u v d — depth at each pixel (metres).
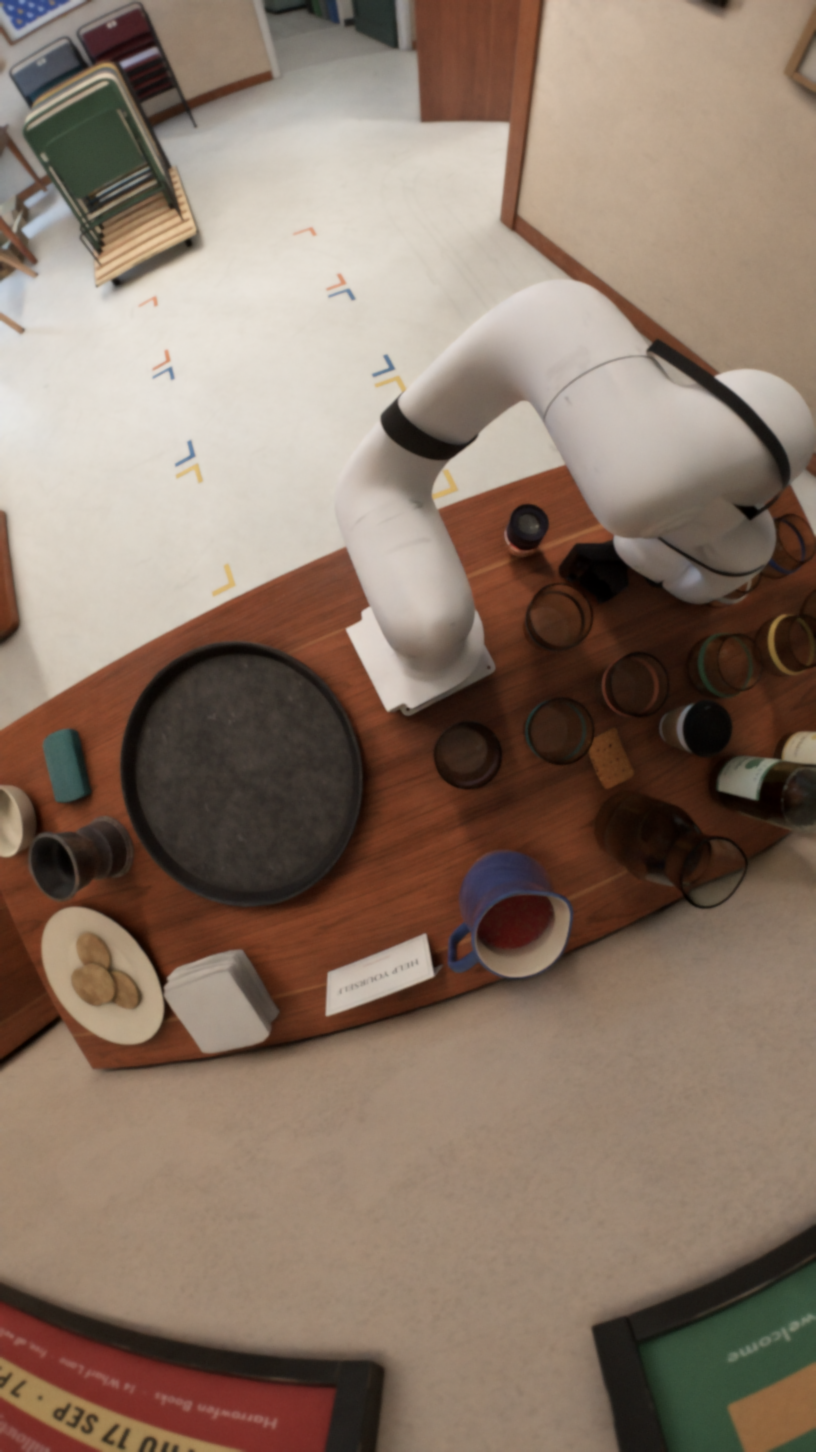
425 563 0.357
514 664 0.634
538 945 0.500
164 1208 0.310
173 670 0.636
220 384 1.565
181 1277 0.214
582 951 0.630
